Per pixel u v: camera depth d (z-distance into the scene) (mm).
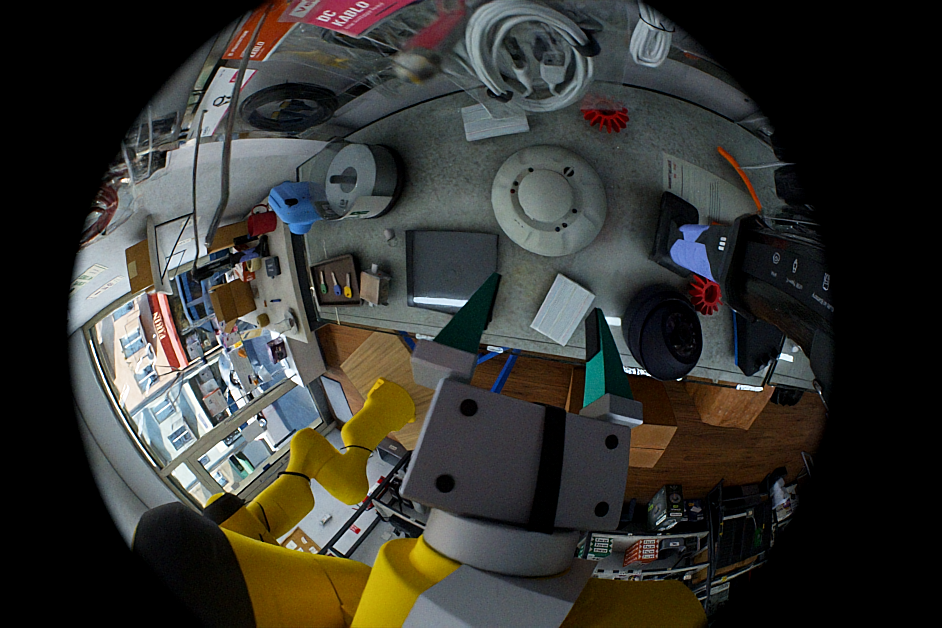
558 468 68
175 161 119
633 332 228
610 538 1210
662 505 1144
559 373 1394
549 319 307
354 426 613
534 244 254
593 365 120
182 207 314
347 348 2273
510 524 62
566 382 1394
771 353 110
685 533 863
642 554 941
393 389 750
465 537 56
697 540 729
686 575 499
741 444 769
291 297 771
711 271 97
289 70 106
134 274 219
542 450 72
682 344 172
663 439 797
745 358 149
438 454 73
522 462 73
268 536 245
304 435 525
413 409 772
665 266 186
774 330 102
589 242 234
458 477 70
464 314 118
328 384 2818
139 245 211
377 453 2818
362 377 847
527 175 207
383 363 753
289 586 50
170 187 184
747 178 75
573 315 289
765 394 414
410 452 2346
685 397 1013
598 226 218
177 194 234
